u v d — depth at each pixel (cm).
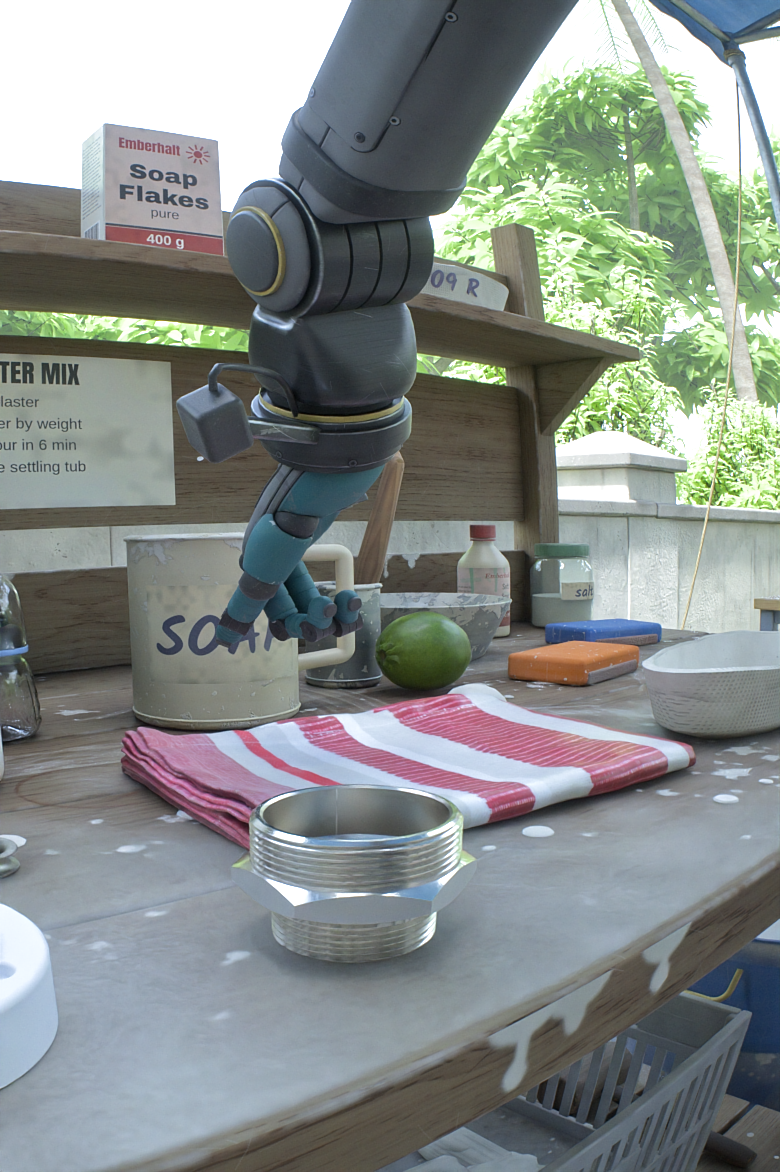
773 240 1396.3
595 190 1637.6
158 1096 18.4
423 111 23.3
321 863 23.9
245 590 42.9
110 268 65.8
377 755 45.2
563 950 24.6
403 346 34.8
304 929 25.1
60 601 81.2
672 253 1664.2
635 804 37.9
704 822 34.5
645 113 1298.5
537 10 18.9
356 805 29.0
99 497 82.0
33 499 78.8
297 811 28.6
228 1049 20.5
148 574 56.8
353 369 34.1
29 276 66.5
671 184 1498.1
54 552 160.7
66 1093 18.5
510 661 71.3
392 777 41.2
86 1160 15.9
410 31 20.7
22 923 23.0
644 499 254.5
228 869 33.3
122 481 83.0
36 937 22.2
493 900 28.9
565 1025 22.3
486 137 25.2
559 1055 22.5
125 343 81.6
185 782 39.9
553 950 24.7
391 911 23.6
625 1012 24.1
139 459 83.7
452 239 1440.5
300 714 61.4
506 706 53.3
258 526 41.6
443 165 25.9
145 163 71.1
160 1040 21.0
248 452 89.8
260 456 90.6
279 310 33.4
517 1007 21.5
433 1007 22.0
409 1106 19.2
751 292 1740.7
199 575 55.4
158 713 57.9
